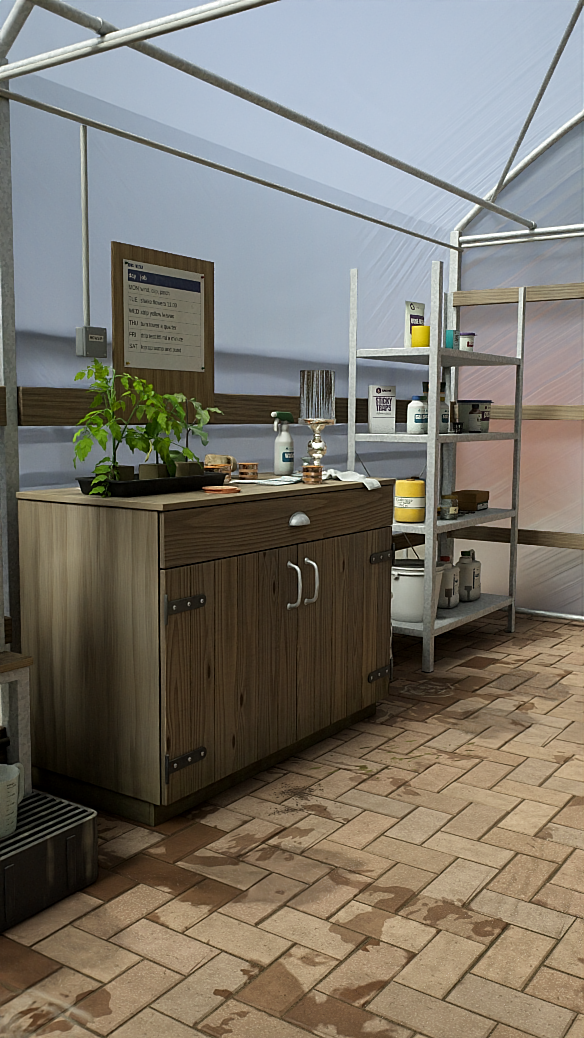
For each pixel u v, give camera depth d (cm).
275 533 277.9
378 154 353.7
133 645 247.2
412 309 436.2
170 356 323.5
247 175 352.6
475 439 424.1
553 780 285.0
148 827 250.6
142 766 249.2
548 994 180.0
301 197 383.1
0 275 267.9
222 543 257.7
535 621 504.1
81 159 289.4
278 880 222.7
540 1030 169.3
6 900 199.0
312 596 296.7
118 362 304.0
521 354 460.9
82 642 258.2
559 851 238.6
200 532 249.7
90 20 235.5
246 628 269.4
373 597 328.9
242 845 240.5
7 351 271.6
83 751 261.8
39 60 252.7
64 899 213.2
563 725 335.2
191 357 332.4
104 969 187.0
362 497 317.9
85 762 261.7
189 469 282.0
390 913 208.5
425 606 399.5
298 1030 168.9
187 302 328.7
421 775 287.9
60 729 266.4
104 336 296.7
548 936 200.4
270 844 241.6
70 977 184.0
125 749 252.3
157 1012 173.5
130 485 252.7
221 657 260.8
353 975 185.5
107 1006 175.1
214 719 260.5
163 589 240.0
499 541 505.3
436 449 391.7
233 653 265.2
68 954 192.0
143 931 200.5
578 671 406.6
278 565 280.5
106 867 228.8
